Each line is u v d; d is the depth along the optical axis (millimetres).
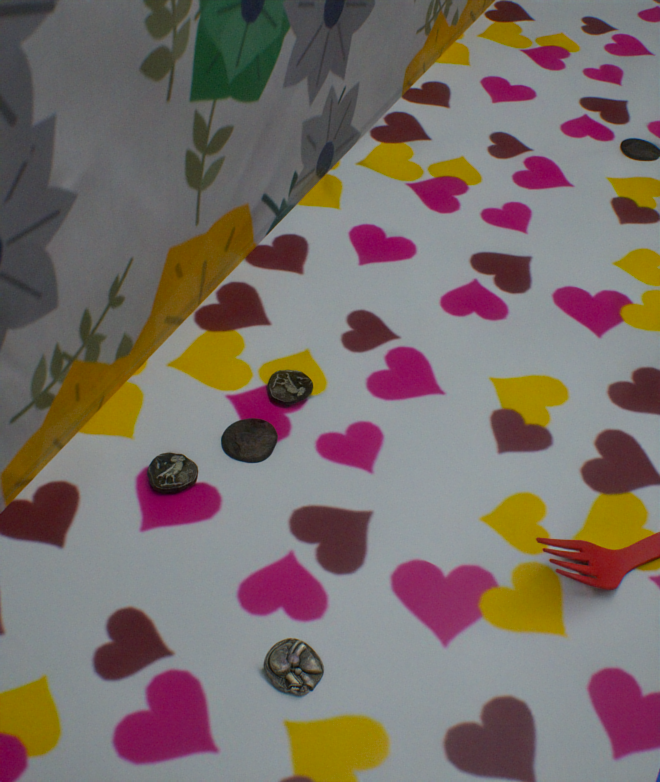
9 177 389
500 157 711
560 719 415
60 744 397
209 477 496
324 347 565
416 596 454
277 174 613
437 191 677
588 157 718
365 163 696
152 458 503
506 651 437
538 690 424
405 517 485
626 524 489
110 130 438
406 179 685
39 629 432
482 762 401
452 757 402
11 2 353
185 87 480
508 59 815
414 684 424
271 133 584
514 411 538
